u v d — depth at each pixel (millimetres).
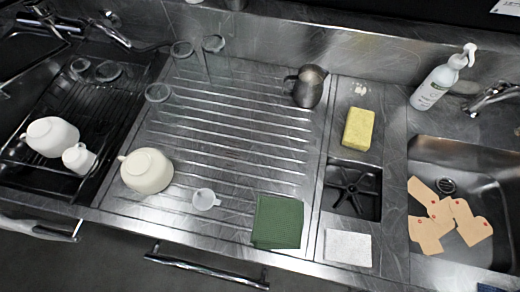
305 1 633
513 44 576
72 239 622
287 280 1248
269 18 618
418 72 662
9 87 830
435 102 687
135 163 535
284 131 652
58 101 962
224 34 693
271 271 1266
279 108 683
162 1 646
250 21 637
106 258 1291
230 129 654
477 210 683
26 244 1320
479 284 494
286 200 561
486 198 698
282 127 657
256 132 651
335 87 709
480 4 551
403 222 549
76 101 963
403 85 713
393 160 612
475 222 668
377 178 625
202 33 707
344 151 623
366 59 662
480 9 560
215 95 702
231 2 606
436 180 719
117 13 712
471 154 667
